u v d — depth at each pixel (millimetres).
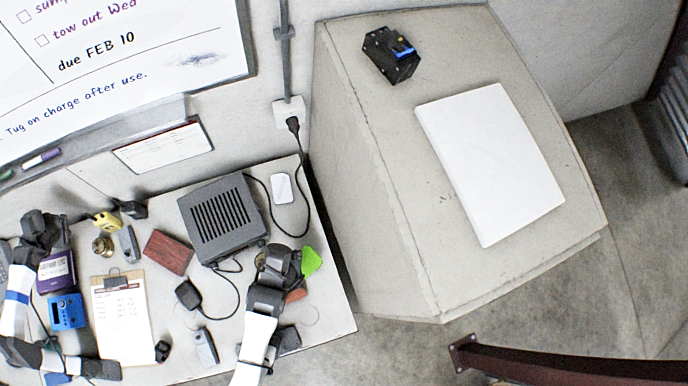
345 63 662
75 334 929
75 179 876
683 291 1989
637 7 936
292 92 927
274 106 920
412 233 570
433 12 738
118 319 966
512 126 639
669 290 1978
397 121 632
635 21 1045
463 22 740
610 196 2165
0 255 909
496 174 601
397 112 638
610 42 1191
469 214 581
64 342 912
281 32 667
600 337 1823
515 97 685
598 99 2015
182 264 1012
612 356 1785
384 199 602
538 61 1200
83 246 1028
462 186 586
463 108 638
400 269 624
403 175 600
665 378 504
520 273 565
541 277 1920
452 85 673
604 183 2193
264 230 1033
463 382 1692
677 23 1133
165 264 1006
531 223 597
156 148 912
